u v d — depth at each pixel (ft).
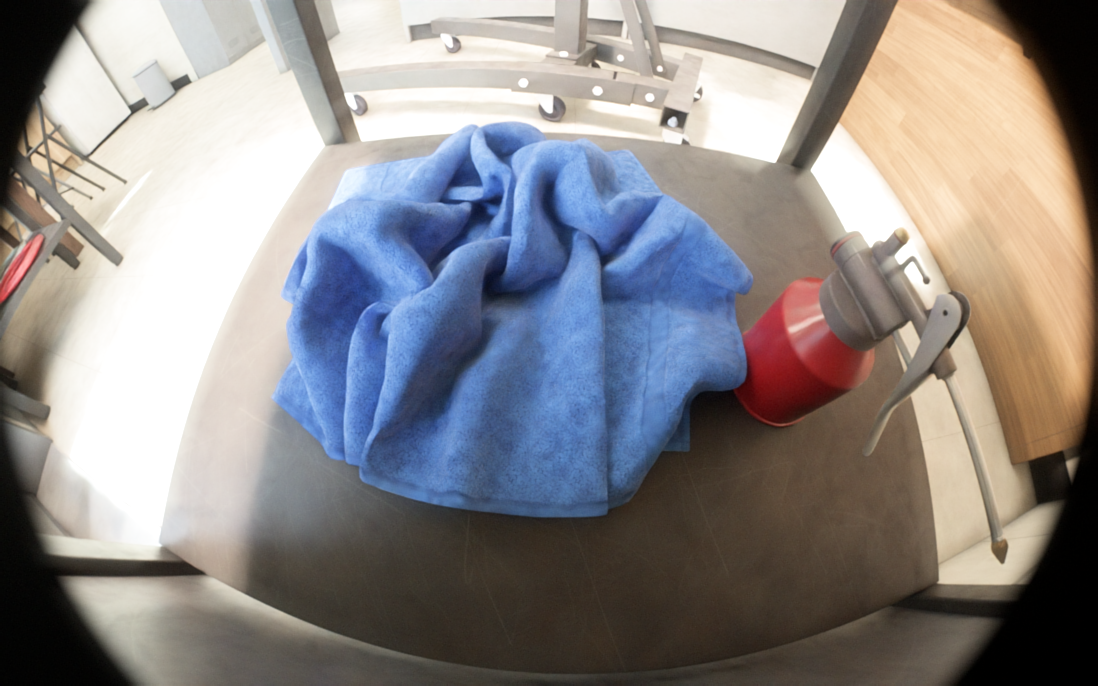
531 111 2.891
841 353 0.516
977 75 1.262
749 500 0.657
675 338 0.794
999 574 0.546
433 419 0.729
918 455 0.654
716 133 2.812
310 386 0.702
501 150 1.113
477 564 0.608
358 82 2.618
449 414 0.721
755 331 0.726
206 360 0.813
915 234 2.320
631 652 0.507
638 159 1.226
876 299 0.444
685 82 2.347
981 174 1.502
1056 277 0.926
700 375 0.665
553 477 0.664
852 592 0.506
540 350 0.823
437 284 0.682
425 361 0.673
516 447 0.704
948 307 0.308
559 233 0.931
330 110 1.193
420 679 0.457
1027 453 1.043
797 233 1.064
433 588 0.577
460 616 0.549
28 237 1.450
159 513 1.161
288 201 1.155
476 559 0.613
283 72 4.231
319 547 0.598
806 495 0.648
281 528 0.608
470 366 0.754
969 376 1.567
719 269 0.832
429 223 0.816
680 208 0.833
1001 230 1.388
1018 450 1.127
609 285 0.871
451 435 0.674
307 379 0.705
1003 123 1.164
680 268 0.895
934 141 1.952
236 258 2.097
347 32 5.170
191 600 0.411
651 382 0.745
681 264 0.886
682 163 1.226
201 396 0.754
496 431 0.699
